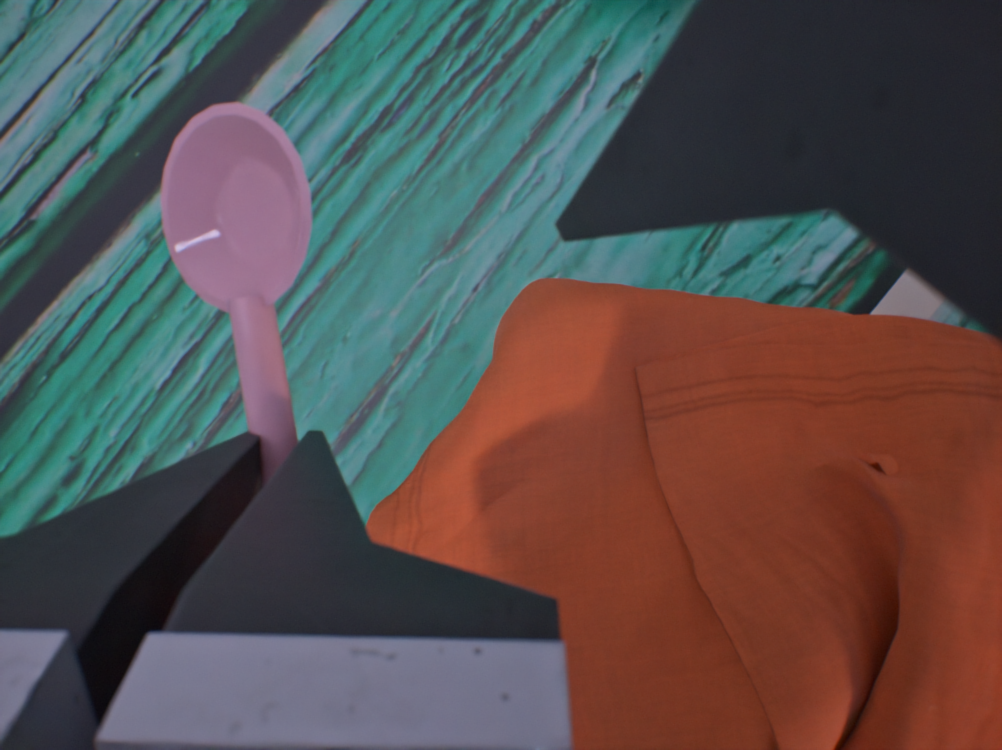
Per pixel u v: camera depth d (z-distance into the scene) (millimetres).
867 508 277
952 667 253
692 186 66
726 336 298
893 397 277
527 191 317
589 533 298
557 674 72
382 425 309
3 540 94
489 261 314
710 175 63
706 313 295
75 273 317
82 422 312
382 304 314
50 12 328
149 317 315
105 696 82
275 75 324
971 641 253
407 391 310
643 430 303
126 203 320
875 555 277
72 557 90
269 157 132
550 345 286
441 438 289
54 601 82
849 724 275
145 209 319
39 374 314
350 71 323
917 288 310
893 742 259
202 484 111
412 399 310
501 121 320
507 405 286
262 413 132
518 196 317
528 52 322
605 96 320
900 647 256
